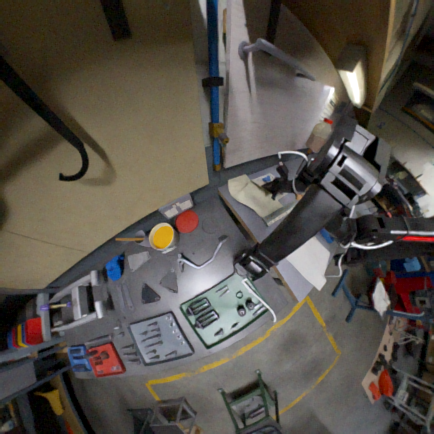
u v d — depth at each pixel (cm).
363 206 155.5
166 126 16.6
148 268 36.7
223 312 29.5
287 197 47.0
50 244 11.7
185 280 35.3
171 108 13.9
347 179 6.8
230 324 27.2
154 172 24.3
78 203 14.4
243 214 42.6
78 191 13.0
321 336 58.5
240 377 47.1
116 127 10.8
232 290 33.4
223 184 52.4
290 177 54.7
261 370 49.8
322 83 14.3
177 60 6.6
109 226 26.6
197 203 53.9
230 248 41.2
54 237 12.2
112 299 28.2
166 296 32.0
